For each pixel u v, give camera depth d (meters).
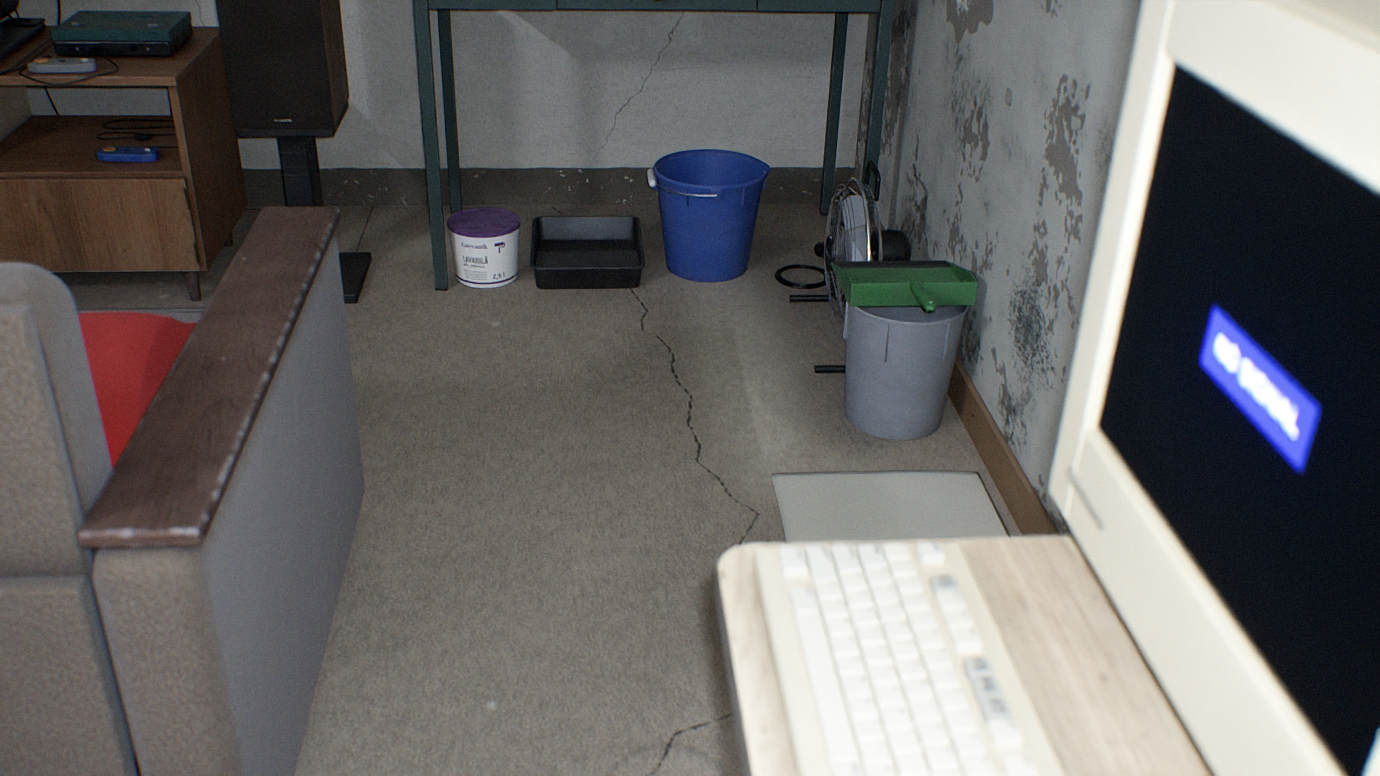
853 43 3.468
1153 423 0.754
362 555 2.166
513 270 3.140
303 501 1.709
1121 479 0.787
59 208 2.830
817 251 3.320
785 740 0.791
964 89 2.600
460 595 2.079
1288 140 0.606
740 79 3.492
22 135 3.022
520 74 3.438
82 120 3.132
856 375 2.519
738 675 0.842
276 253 1.823
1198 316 0.697
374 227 3.443
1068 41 2.049
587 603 2.069
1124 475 0.790
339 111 2.901
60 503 1.219
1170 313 0.730
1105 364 0.818
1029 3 2.222
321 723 1.819
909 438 2.539
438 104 3.460
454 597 2.074
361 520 2.255
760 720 0.806
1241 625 0.657
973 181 2.551
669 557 2.183
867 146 3.012
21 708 1.297
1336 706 0.575
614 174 3.595
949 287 2.443
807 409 2.640
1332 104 0.558
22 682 1.281
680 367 2.787
